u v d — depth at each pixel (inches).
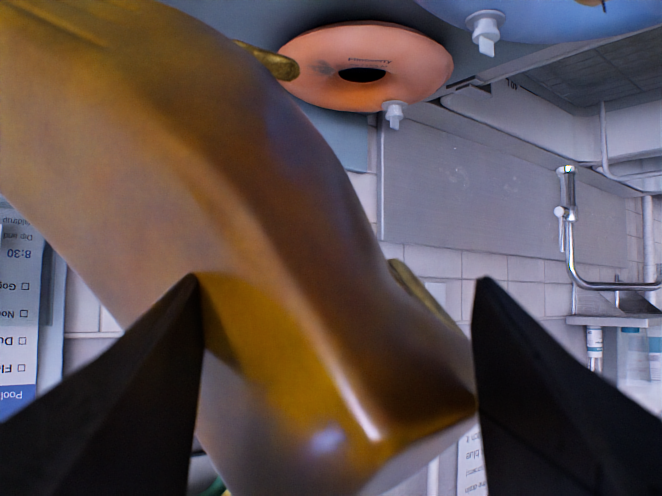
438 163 33.74
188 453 3.35
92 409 2.21
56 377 18.53
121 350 2.67
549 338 2.80
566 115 40.09
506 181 39.05
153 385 2.77
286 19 19.00
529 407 2.65
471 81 25.60
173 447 3.08
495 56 21.58
